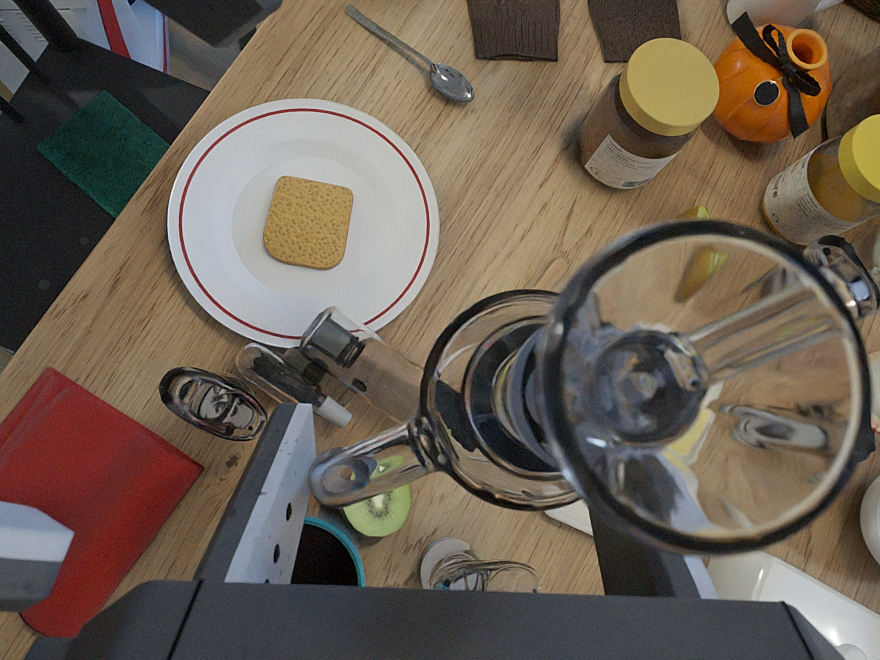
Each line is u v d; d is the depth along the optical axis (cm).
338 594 8.2
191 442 44.0
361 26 52.5
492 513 46.0
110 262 45.7
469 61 53.3
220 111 49.2
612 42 55.3
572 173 52.6
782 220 52.0
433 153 51.1
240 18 9.4
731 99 50.7
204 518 43.1
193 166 46.1
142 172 76.6
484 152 51.8
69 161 75.6
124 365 44.4
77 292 44.9
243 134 47.3
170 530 42.7
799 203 49.6
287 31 51.4
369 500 41.4
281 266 46.8
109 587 40.2
